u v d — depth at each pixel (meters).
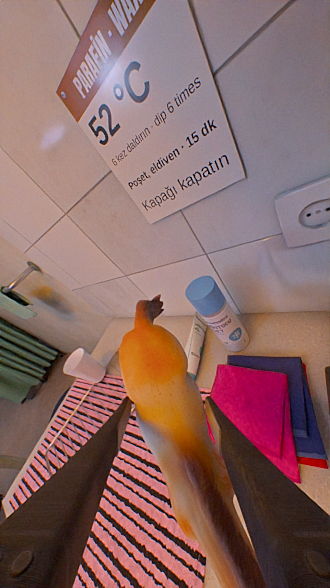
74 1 0.176
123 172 0.284
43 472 0.484
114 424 0.104
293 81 0.167
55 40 0.201
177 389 0.121
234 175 0.234
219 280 0.398
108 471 0.088
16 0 0.189
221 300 0.320
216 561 0.081
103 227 0.401
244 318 0.450
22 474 0.526
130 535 0.302
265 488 0.065
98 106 0.230
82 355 0.578
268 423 0.282
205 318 0.342
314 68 0.158
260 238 0.292
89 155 0.287
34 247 0.581
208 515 0.087
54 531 0.053
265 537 0.055
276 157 0.211
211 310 0.319
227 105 0.193
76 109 0.241
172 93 0.197
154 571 0.262
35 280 0.827
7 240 0.611
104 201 0.346
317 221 0.243
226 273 0.376
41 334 2.176
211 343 0.456
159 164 0.256
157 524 0.292
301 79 0.164
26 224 0.498
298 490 0.065
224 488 0.100
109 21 0.175
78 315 1.012
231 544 0.080
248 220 0.277
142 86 0.201
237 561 0.076
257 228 0.282
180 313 0.572
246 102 0.187
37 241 0.547
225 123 0.200
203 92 0.188
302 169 0.211
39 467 0.502
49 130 0.280
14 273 0.856
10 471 1.862
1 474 1.908
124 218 0.360
